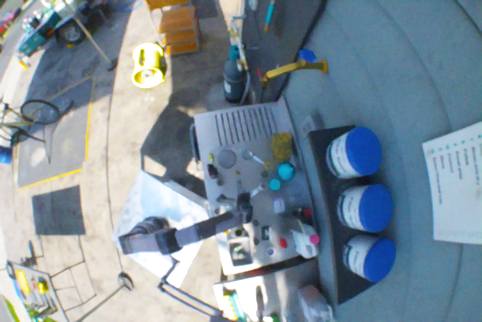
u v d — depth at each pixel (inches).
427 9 4.29
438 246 7.45
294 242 32.83
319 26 18.13
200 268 62.82
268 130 38.50
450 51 4.31
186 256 38.96
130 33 81.68
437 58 5.66
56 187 62.48
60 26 60.45
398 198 12.91
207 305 20.95
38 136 65.73
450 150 6.54
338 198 16.08
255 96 58.67
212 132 37.62
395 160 12.99
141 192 40.91
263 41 37.57
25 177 60.03
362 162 12.55
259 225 34.87
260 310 29.67
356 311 18.28
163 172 68.61
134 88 74.51
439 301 5.38
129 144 69.62
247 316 30.82
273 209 35.43
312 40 20.72
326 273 29.59
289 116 36.02
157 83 71.79
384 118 13.46
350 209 13.58
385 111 13.12
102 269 58.19
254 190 35.57
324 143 16.98
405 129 10.96
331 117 22.50
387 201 12.13
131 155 68.86
